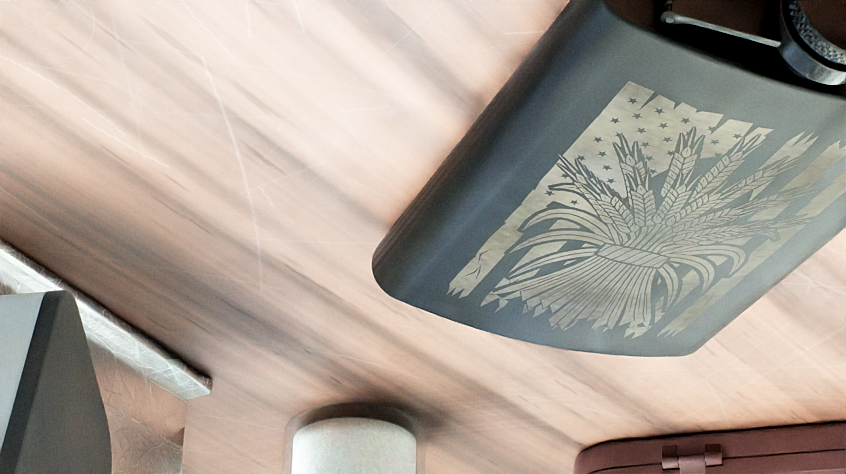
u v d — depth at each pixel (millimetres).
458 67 423
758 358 550
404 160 458
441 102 435
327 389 573
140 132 449
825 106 392
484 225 445
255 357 555
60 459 158
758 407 579
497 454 615
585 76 393
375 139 450
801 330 533
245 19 408
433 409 585
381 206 477
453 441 606
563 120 406
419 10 404
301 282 513
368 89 431
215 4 404
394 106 437
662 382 565
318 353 552
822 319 527
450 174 440
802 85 387
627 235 441
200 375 562
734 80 385
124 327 533
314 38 414
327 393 576
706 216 433
